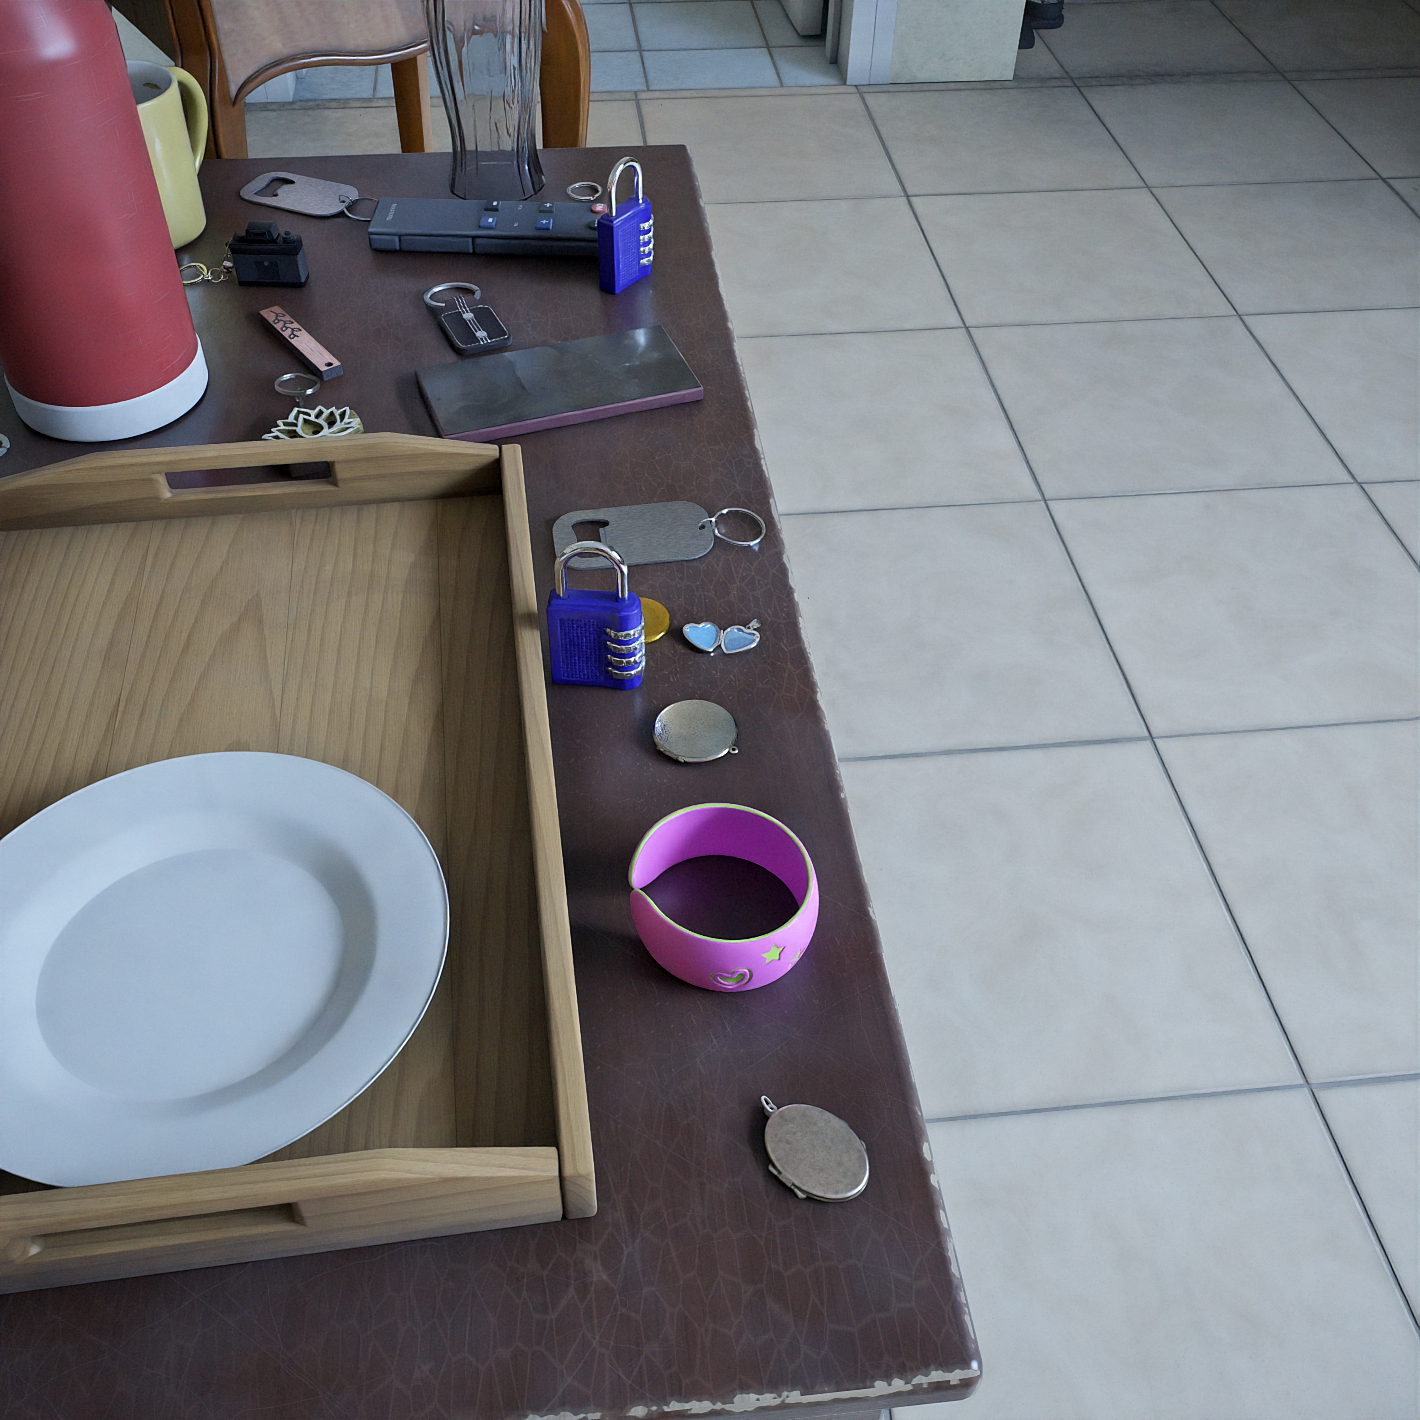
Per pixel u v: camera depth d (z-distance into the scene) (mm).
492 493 746
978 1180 945
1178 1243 917
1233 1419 843
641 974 553
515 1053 518
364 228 962
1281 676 1283
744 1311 463
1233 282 1772
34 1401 441
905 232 1848
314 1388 445
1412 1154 963
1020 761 1207
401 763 615
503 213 944
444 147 1998
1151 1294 894
